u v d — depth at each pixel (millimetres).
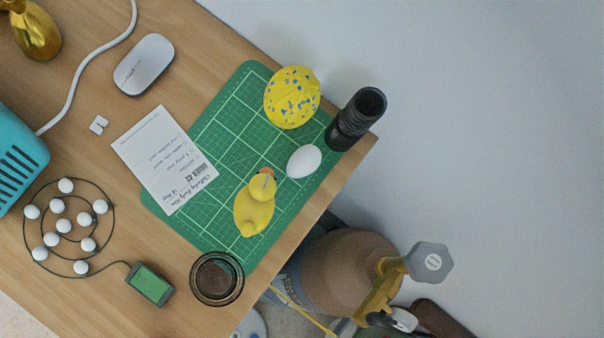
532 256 472
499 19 274
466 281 638
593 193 343
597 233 377
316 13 377
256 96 469
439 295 761
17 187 429
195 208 461
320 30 391
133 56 455
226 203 461
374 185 574
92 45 478
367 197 619
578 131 305
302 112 406
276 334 1343
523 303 578
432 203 516
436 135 408
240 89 469
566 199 367
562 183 355
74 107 473
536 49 275
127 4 481
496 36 285
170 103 472
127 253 462
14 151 383
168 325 456
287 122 421
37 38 439
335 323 1091
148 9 480
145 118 467
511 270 526
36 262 457
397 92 393
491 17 277
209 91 473
